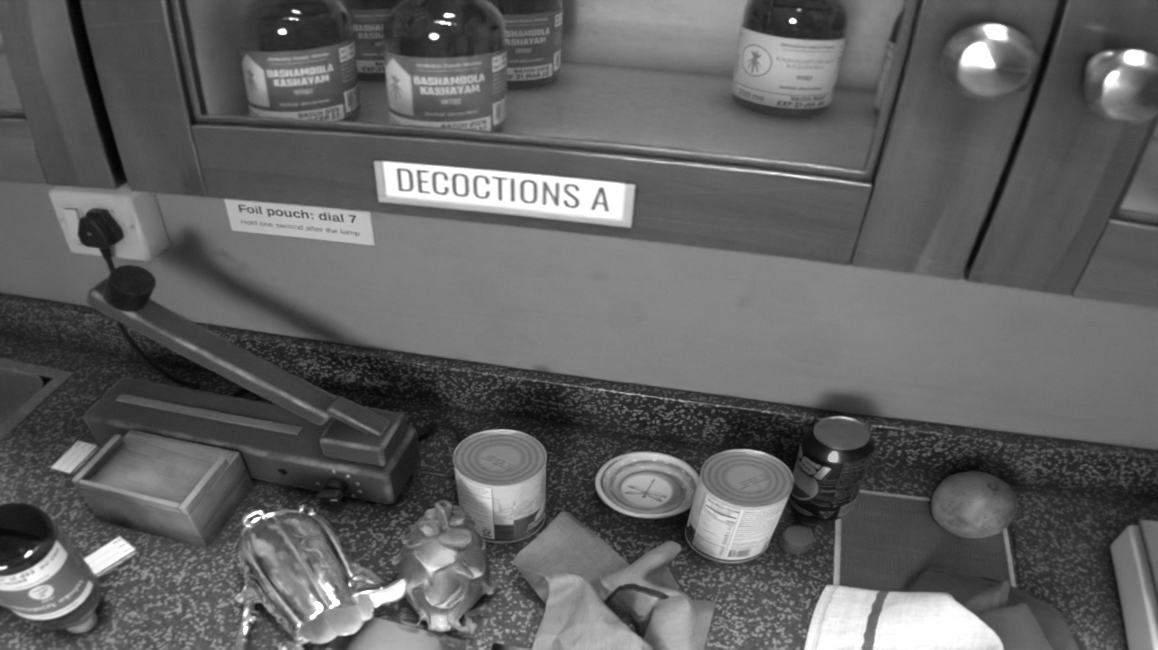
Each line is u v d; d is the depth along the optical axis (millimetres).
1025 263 353
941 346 738
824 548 745
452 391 887
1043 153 315
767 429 831
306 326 892
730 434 847
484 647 648
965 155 324
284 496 785
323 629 650
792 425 820
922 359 753
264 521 658
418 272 805
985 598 653
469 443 727
